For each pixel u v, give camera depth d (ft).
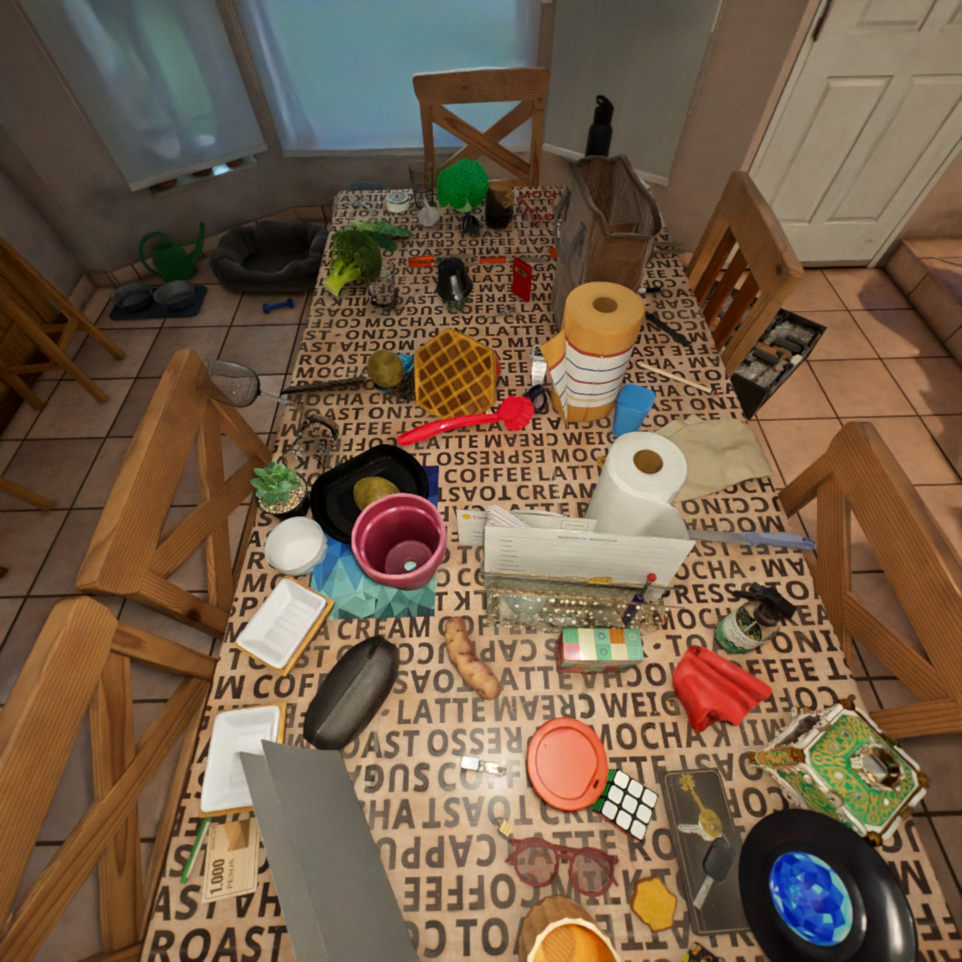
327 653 2.434
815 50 5.778
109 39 6.157
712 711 2.266
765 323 3.448
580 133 7.621
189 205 7.999
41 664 1.946
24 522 5.744
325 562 2.699
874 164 6.883
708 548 2.726
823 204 7.347
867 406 6.602
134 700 4.680
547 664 2.396
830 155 6.767
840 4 5.438
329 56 7.061
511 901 1.913
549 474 3.006
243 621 2.519
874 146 6.696
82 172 6.945
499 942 1.849
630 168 2.931
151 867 2.471
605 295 2.738
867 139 6.608
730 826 1.997
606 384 2.934
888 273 8.175
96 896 3.887
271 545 2.604
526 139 8.043
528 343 3.649
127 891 2.277
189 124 7.196
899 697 4.628
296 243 8.444
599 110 4.152
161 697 4.687
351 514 2.860
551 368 2.731
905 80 6.054
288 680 2.366
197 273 8.365
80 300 7.807
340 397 3.369
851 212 7.465
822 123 6.431
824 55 5.821
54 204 7.038
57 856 1.987
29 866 3.994
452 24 6.801
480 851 1.999
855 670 4.763
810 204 7.343
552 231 4.458
